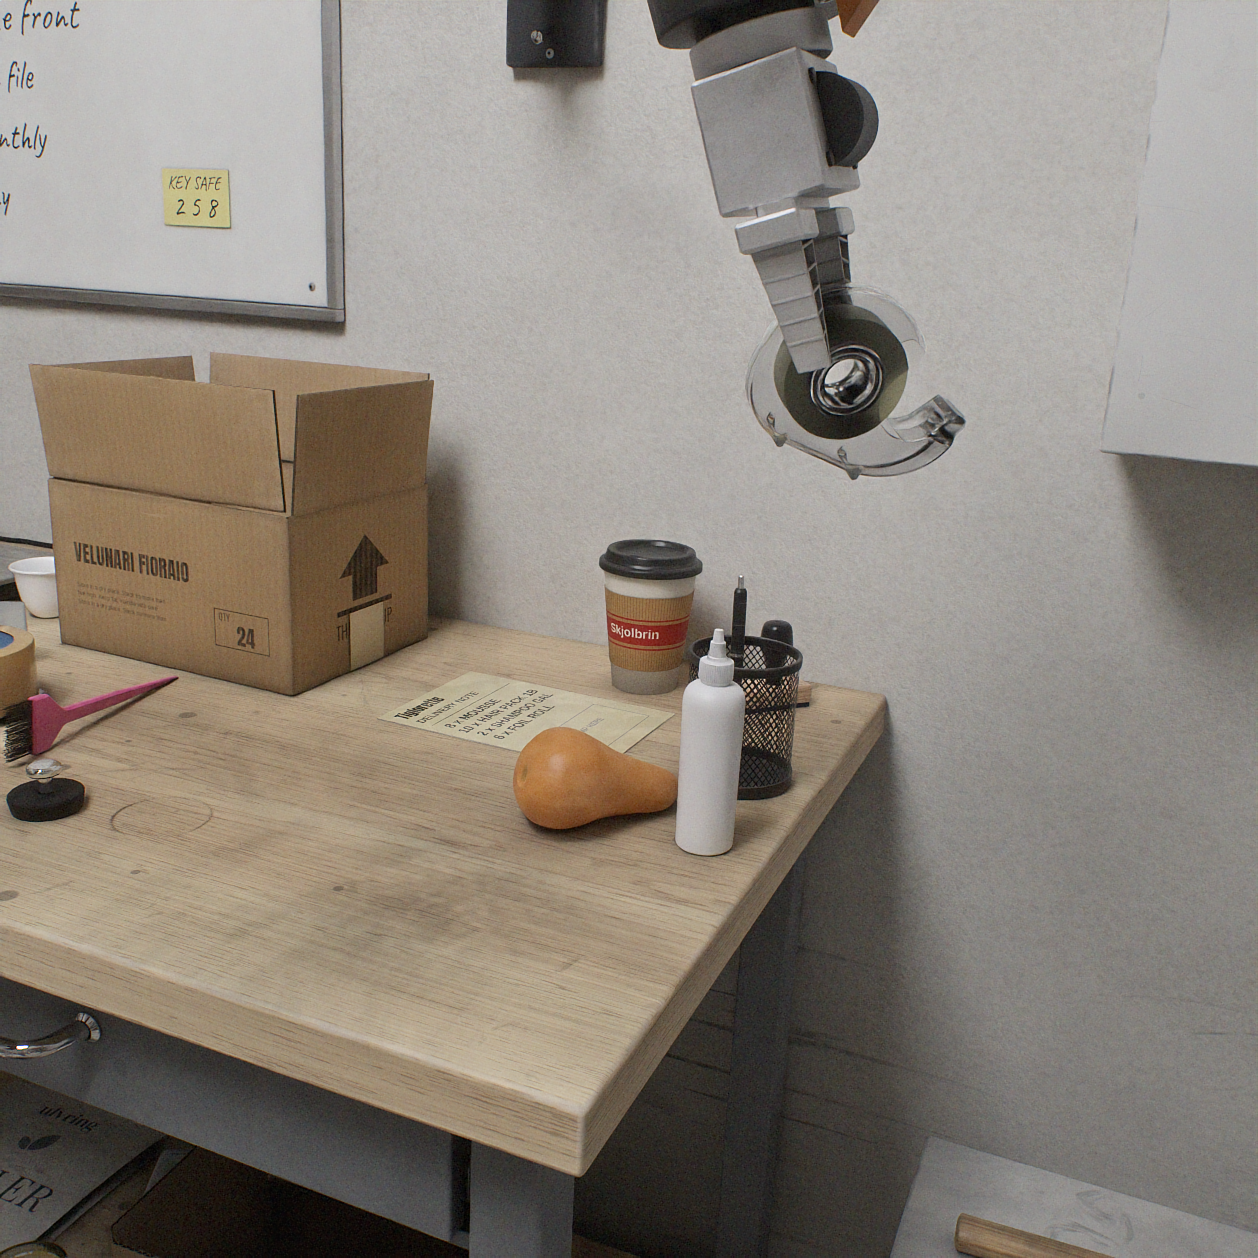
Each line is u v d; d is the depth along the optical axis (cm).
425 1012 62.4
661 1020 64.2
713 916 72.9
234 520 102.3
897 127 100.8
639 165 109.9
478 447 123.1
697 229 109.2
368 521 109.6
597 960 67.8
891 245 103.2
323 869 76.0
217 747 93.3
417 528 116.7
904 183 101.6
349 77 118.8
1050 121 96.4
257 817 82.4
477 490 124.3
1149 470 99.6
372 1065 60.2
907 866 116.1
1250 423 82.5
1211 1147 111.2
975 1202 107.8
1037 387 101.4
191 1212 109.8
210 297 130.0
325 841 79.6
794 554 113.0
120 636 111.1
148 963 65.4
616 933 70.5
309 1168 72.0
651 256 111.4
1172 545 100.3
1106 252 97.0
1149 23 92.2
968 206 100.1
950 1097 120.2
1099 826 108.2
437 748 95.2
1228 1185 111.5
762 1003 114.9
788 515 112.3
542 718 102.0
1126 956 110.0
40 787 81.4
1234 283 80.9
